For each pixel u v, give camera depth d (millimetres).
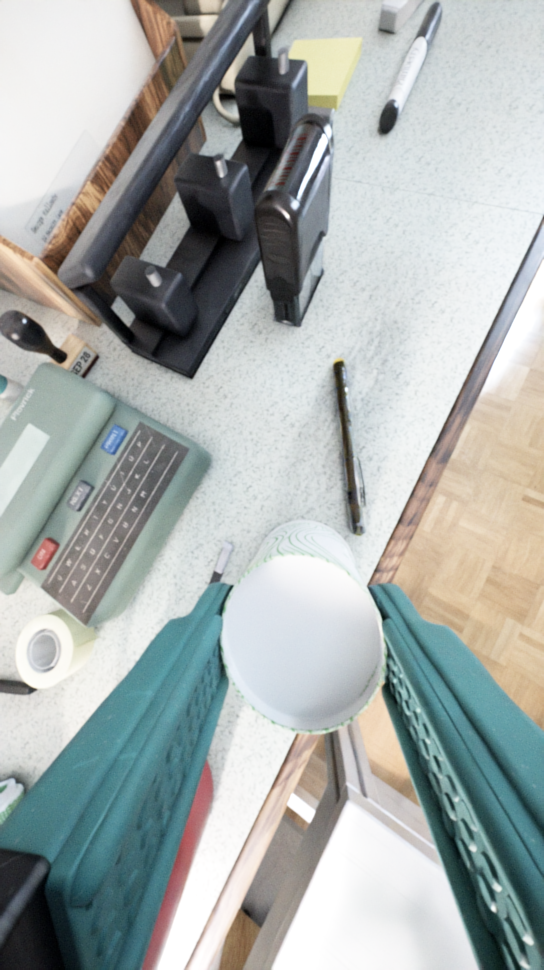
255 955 254
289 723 70
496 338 181
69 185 207
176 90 160
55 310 261
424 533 856
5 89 168
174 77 214
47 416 166
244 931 708
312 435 193
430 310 193
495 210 196
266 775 163
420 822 244
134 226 236
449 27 231
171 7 249
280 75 190
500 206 196
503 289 186
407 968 204
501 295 185
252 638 78
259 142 224
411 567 847
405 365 189
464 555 826
